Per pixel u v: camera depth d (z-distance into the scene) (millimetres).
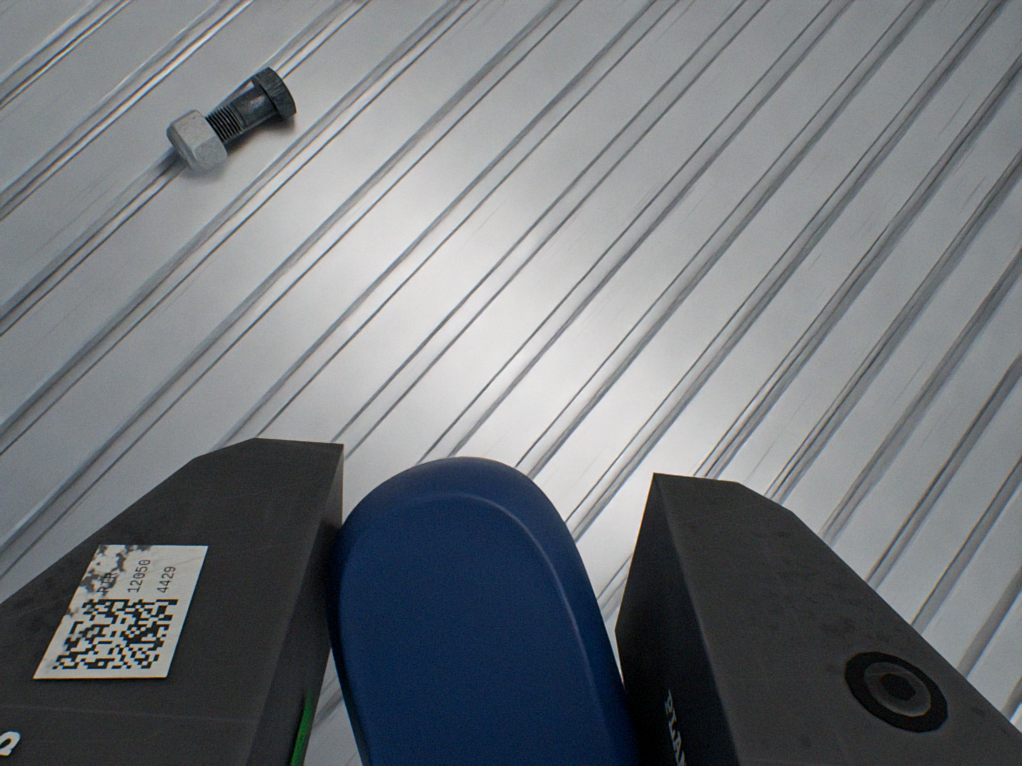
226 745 55
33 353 332
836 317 421
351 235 367
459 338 373
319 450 88
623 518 381
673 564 81
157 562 70
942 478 432
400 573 75
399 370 366
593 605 81
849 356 418
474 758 74
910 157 441
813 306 417
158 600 66
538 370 380
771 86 440
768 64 427
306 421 353
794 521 87
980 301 441
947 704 67
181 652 62
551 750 75
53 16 349
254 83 352
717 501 89
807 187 424
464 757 74
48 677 58
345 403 358
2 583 320
